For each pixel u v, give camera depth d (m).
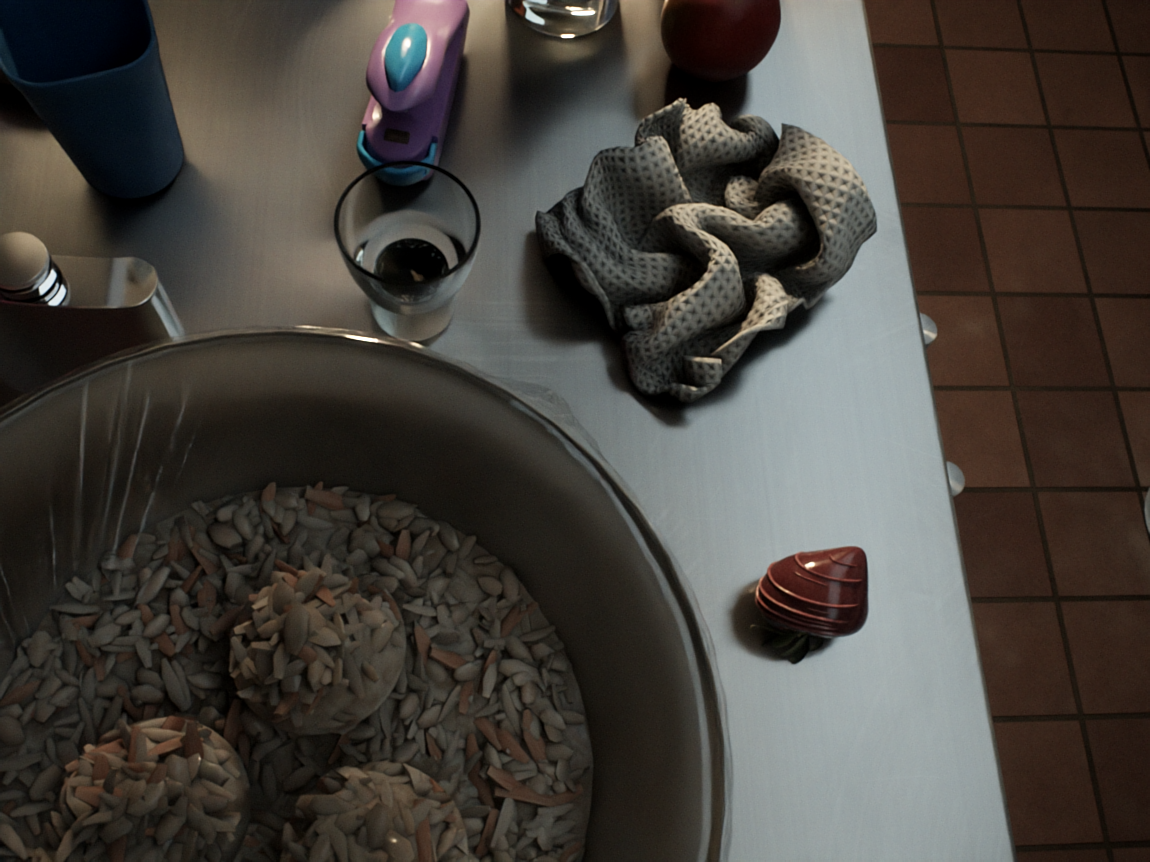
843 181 0.507
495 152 0.571
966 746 0.477
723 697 0.476
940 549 0.511
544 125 0.580
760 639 0.487
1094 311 1.643
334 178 0.556
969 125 1.754
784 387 0.535
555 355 0.530
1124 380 1.603
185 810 0.364
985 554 1.480
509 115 0.580
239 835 0.385
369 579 0.419
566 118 0.583
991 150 1.739
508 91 0.586
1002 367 1.592
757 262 0.538
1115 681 1.430
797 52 0.615
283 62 0.580
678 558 0.497
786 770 0.466
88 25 0.497
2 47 0.455
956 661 0.491
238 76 0.574
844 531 0.510
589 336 0.535
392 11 0.561
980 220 1.686
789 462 0.520
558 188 0.566
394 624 0.411
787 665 0.483
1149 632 1.460
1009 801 1.360
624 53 0.603
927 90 1.773
